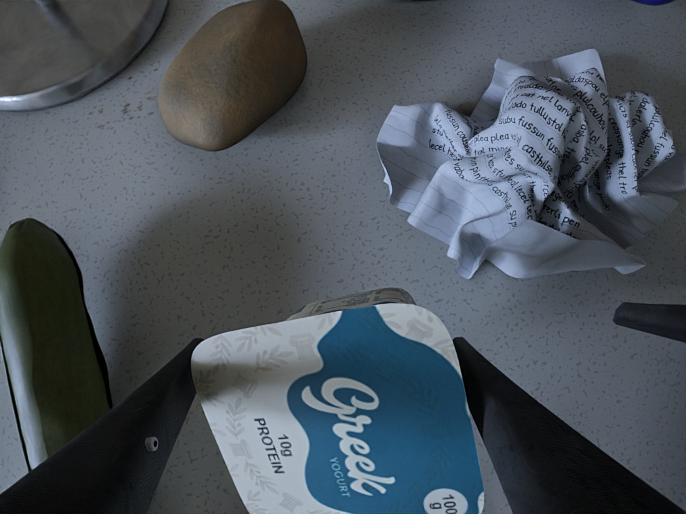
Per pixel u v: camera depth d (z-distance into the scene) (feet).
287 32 0.610
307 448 0.312
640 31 0.784
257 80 0.582
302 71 0.667
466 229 0.578
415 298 0.613
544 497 0.199
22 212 0.626
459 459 0.289
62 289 0.491
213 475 0.536
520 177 0.558
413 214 0.614
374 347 0.280
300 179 0.658
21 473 0.521
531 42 0.756
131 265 0.610
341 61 0.723
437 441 0.289
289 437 0.313
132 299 0.596
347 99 0.702
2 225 0.618
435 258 0.631
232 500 0.528
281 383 0.302
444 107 0.632
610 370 0.593
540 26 0.769
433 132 0.656
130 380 0.565
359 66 0.722
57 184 0.641
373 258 0.627
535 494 0.207
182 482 0.532
